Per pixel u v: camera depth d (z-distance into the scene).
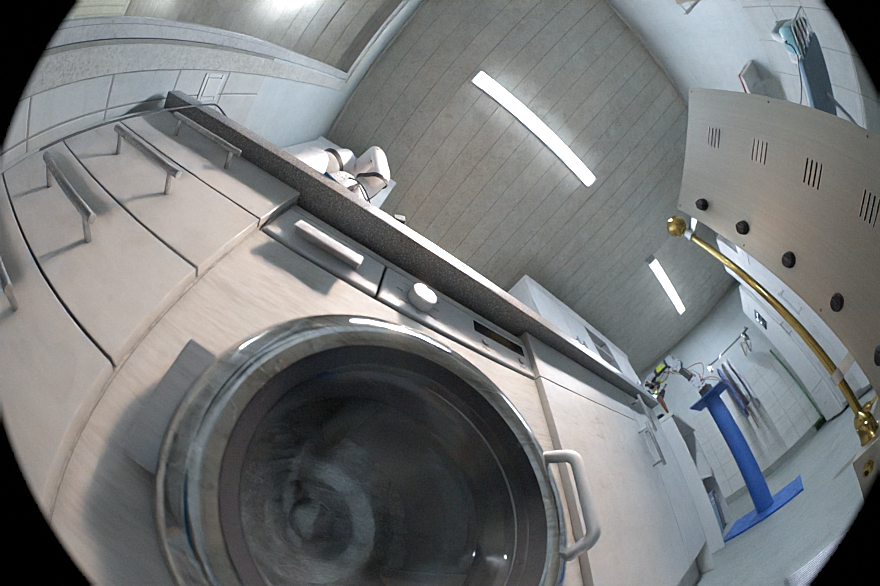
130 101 0.203
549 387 0.532
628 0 0.913
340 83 1.205
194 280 0.224
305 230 0.374
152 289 0.162
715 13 0.466
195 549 0.057
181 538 0.056
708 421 2.124
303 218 0.433
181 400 0.125
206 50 0.314
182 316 0.189
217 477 0.107
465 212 2.053
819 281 0.206
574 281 2.429
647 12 0.895
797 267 0.271
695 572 0.319
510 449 0.319
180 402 0.123
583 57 1.377
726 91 0.350
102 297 0.110
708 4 0.451
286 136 1.099
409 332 0.343
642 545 0.290
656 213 2.041
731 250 1.622
